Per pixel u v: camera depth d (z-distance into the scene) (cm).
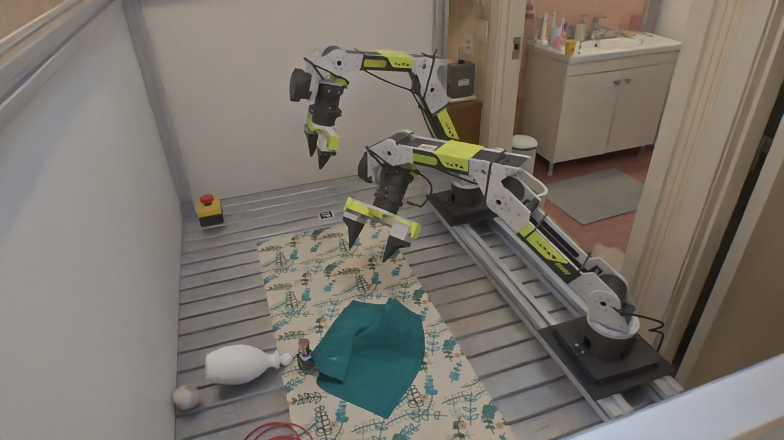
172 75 138.7
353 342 102.3
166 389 89.5
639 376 90.2
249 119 152.2
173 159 147.8
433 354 102.7
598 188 309.5
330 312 114.6
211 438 87.6
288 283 124.1
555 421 88.2
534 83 319.1
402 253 133.8
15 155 48.9
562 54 287.3
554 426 87.4
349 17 146.4
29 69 48.8
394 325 99.1
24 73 47.3
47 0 133.1
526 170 316.4
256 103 150.4
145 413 73.9
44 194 54.1
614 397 87.4
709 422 10.4
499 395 93.5
